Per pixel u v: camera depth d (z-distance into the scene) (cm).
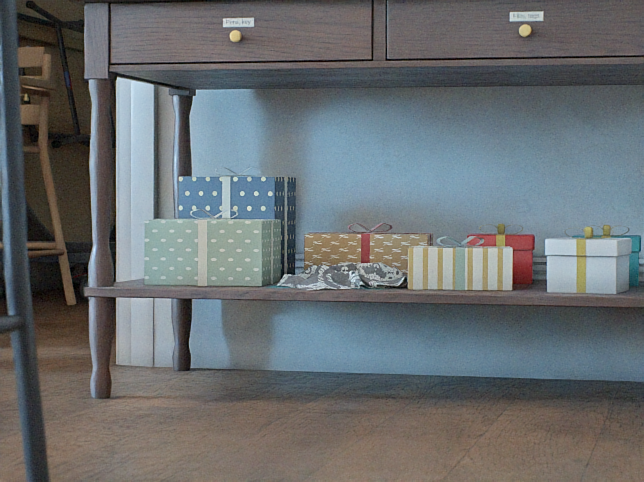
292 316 361.4
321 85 345.5
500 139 352.4
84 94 662.5
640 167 345.6
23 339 163.9
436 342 354.0
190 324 360.8
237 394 318.6
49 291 651.7
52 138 608.7
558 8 288.2
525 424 278.6
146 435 263.9
